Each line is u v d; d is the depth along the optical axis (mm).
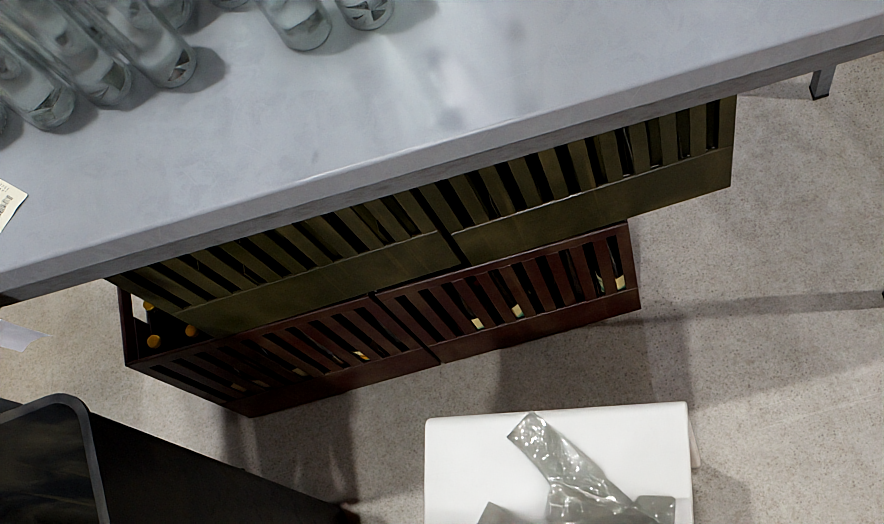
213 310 961
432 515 829
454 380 1332
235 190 569
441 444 842
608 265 1120
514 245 994
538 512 818
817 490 1229
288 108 580
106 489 712
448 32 579
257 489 1011
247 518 956
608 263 1114
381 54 581
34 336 675
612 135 822
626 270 1152
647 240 1351
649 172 908
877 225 1313
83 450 822
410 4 588
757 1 558
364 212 948
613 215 984
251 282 922
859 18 548
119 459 747
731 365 1287
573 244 1031
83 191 583
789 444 1249
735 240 1334
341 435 1332
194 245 643
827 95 1369
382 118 569
